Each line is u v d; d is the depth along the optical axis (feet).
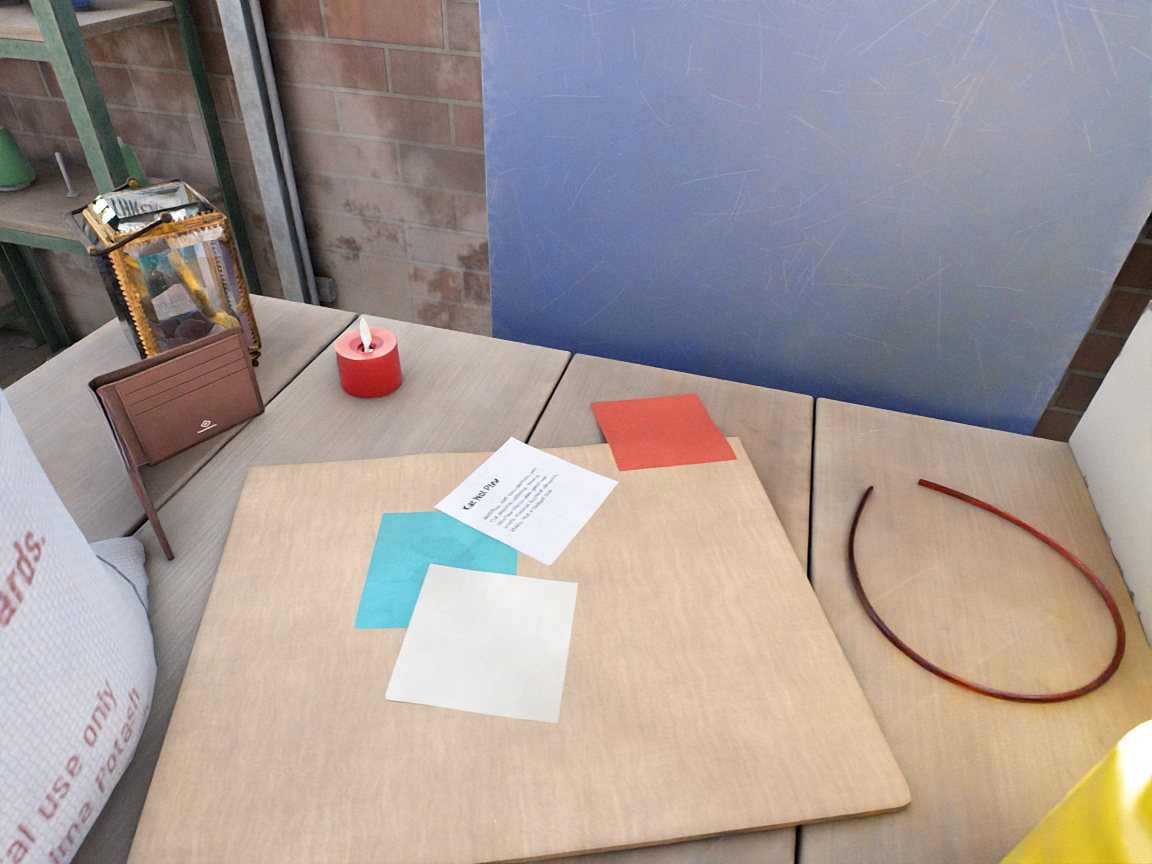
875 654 1.055
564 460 1.346
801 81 1.420
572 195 1.690
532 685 0.980
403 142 4.657
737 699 0.973
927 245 1.538
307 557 1.143
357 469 1.308
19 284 6.366
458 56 4.240
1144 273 3.918
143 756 0.899
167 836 0.814
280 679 0.975
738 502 1.275
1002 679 1.028
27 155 5.566
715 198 1.603
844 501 1.307
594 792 0.870
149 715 0.942
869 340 1.701
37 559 0.671
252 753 0.894
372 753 0.897
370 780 0.871
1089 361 4.284
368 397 1.497
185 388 1.298
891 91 1.388
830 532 1.245
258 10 4.220
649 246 1.713
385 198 4.936
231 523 1.213
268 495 1.248
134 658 0.842
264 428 1.412
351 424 1.431
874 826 0.864
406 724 0.926
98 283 6.188
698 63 1.451
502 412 1.478
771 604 1.102
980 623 1.104
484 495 1.264
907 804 0.878
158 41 4.699
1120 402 1.294
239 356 1.355
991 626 1.100
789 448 1.419
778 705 0.969
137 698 0.831
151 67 4.825
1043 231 1.459
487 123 1.643
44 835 0.674
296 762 0.887
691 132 1.534
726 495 1.288
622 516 1.237
